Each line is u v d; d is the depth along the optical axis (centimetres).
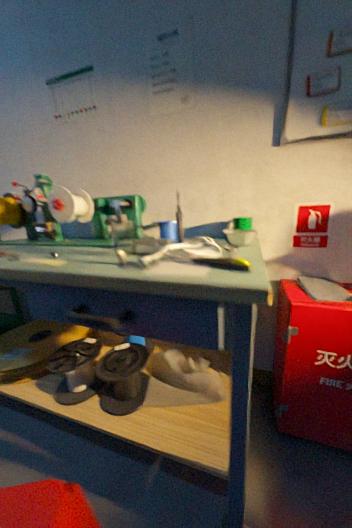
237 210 82.6
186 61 74.1
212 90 74.1
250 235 60.3
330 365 61.5
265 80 68.5
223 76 71.9
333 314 57.4
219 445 56.0
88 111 91.3
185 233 92.5
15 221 96.7
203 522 56.1
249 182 78.4
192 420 63.1
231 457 43.0
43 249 73.1
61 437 79.4
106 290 39.0
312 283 72.9
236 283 30.1
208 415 64.5
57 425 84.1
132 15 75.8
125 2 75.4
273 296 87.5
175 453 54.5
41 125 101.4
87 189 103.0
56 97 94.5
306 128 67.7
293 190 74.5
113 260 49.6
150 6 73.2
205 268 39.0
